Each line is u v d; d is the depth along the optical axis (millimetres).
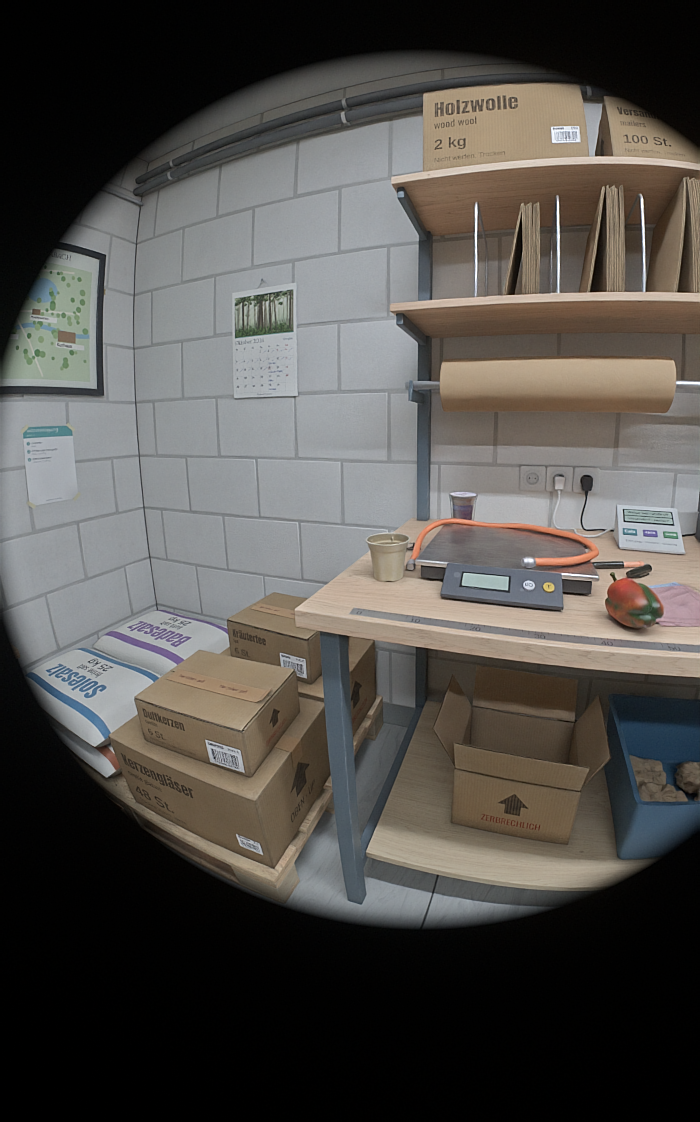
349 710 736
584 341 1152
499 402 1027
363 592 734
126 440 1618
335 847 993
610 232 823
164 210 1474
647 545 991
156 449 1654
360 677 1331
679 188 788
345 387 1374
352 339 1342
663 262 902
